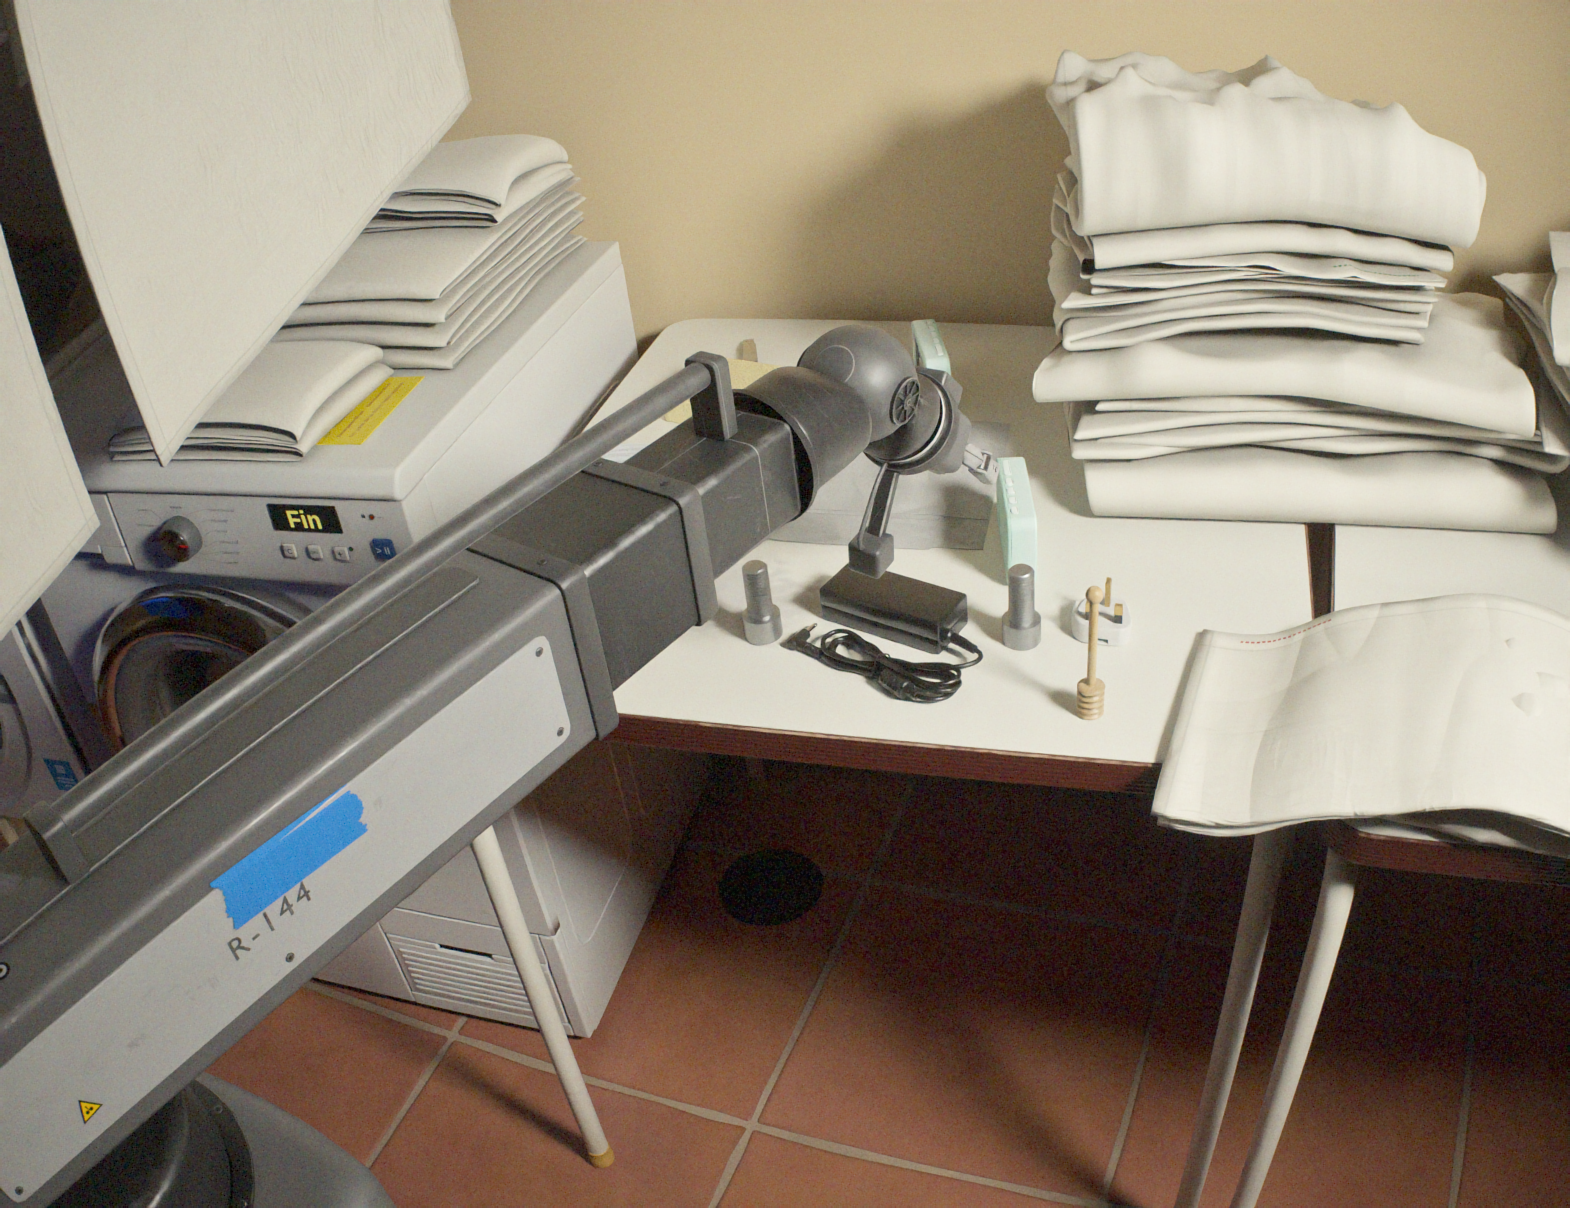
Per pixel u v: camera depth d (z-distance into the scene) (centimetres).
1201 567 110.3
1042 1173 145.2
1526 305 111.8
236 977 50.7
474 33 149.3
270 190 108.5
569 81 150.6
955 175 146.3
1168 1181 141.7
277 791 50.9
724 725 100.9
